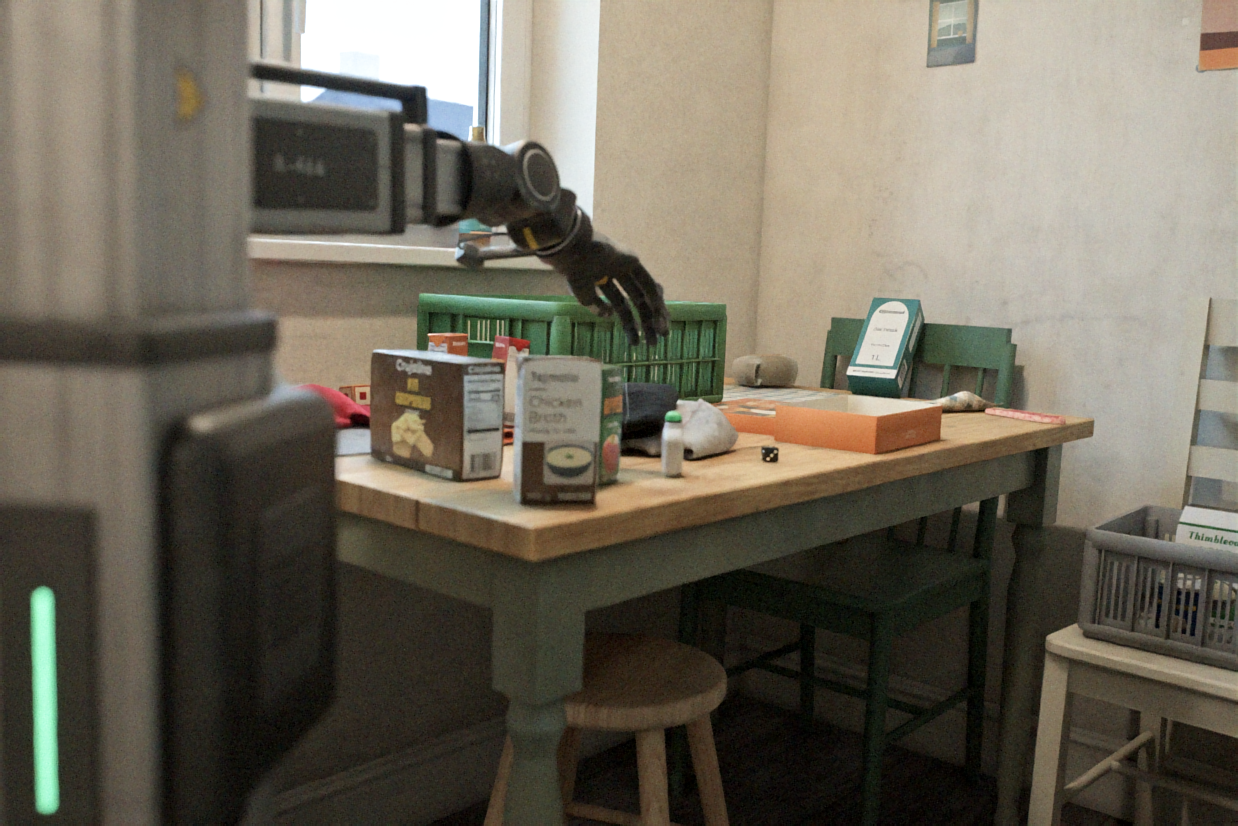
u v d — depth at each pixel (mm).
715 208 2449
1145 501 2082
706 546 1268
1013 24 2181
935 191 2306
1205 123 1976
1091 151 2103
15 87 429
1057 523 2189
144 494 427
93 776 439
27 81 428
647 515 1099
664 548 1213
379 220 893
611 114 2181
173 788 450
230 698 459
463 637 2046
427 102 975
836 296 2469
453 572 1160
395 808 1949
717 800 1585
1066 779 2192
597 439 1082
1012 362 2149
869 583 1951
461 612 2036
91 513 427
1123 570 1655
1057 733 1690
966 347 2208
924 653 2389
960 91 2258
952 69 2266
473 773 2076
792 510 1390
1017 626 1980
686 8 2308
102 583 432
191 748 449
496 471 1202
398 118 897
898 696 2415
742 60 2462
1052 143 2148
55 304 437
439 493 1112
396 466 1246
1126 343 2085
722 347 1869
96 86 425
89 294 435
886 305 2248
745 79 2477
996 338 2162
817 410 1511
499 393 1192
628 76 2204
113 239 432
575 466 1080
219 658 452
